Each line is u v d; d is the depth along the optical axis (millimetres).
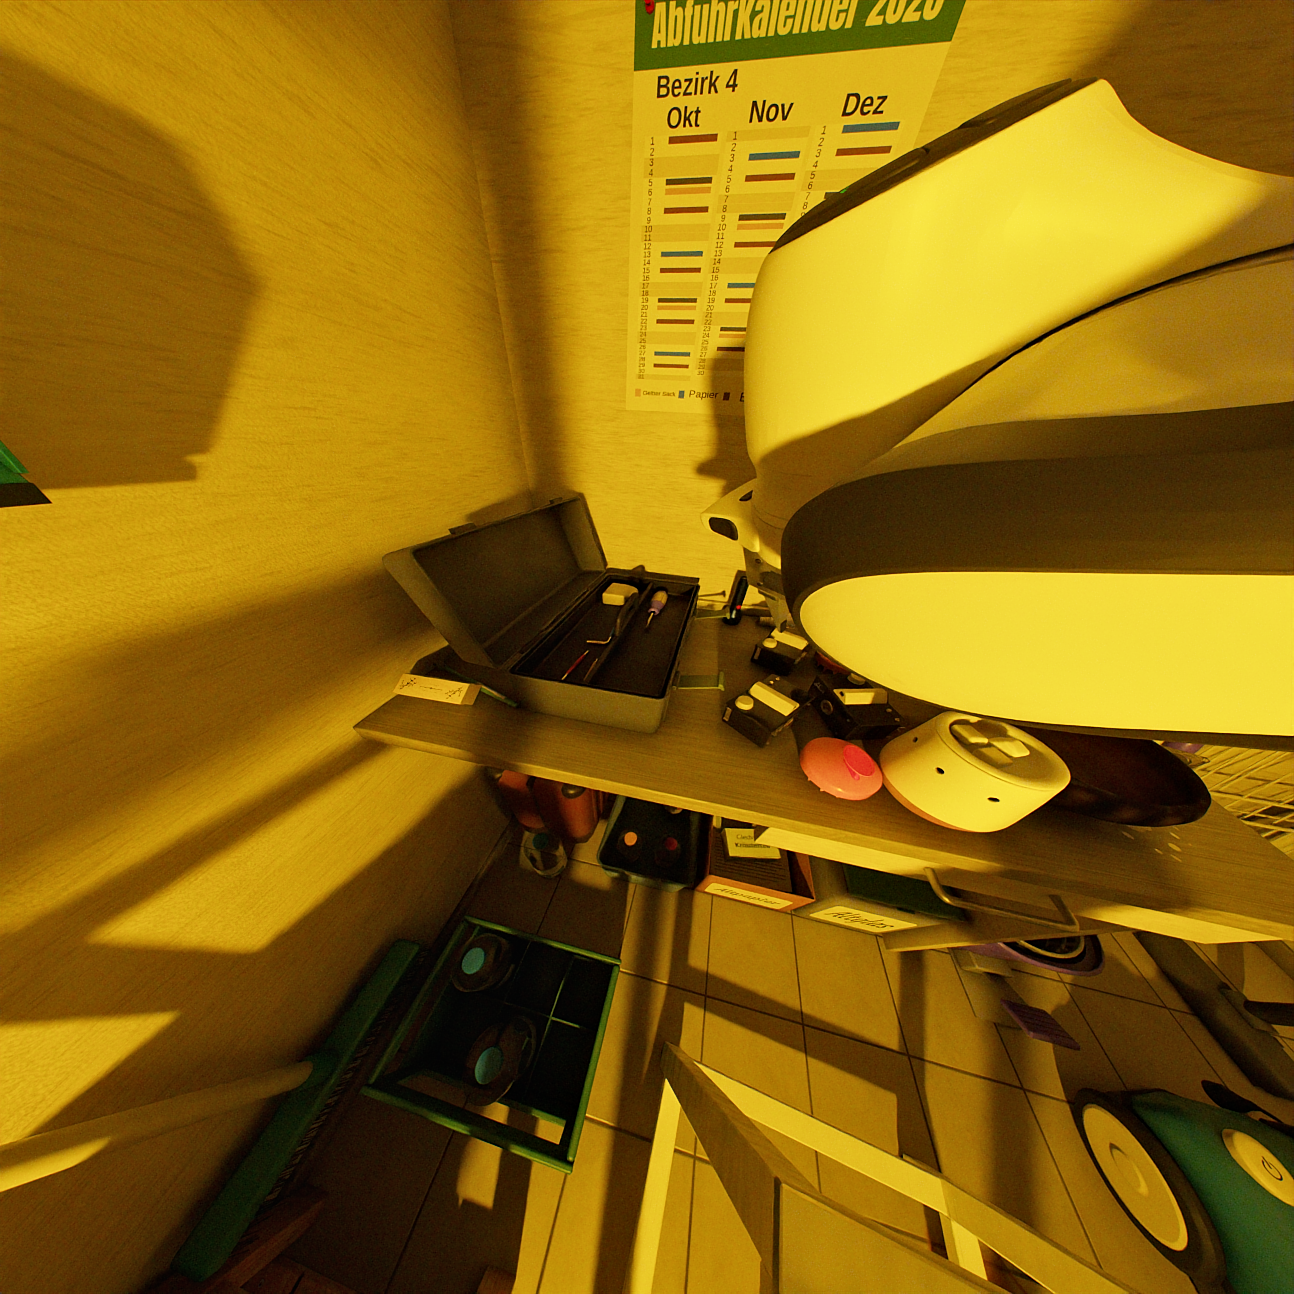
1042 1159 578
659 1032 678
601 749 421
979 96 322
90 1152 249
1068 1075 659
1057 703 61
